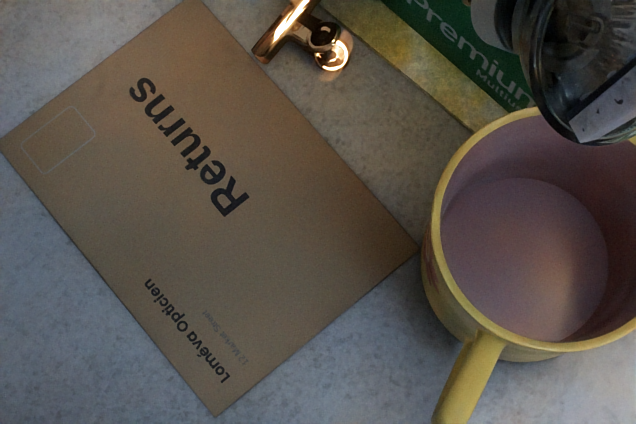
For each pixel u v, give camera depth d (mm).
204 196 484
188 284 475
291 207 482
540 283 458
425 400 462
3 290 477
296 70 499
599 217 458
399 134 490
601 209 450
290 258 476
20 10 509
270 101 494
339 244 477
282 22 491
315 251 477
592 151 408
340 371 466
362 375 465
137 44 502
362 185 484
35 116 494
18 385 467
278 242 478
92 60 502
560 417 459
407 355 467
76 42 504
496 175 461
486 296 458
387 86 496
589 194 451
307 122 491
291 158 487
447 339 468
